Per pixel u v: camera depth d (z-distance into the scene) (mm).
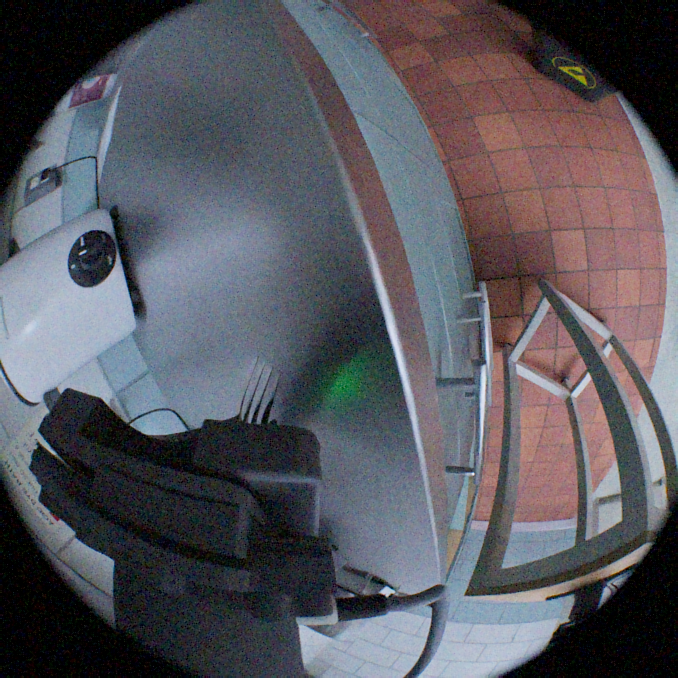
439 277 231
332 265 73
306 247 74
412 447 93
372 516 157
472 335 534
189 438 76
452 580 1068
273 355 112
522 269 699
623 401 151
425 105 556
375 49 367
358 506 157
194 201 93
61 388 251
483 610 658
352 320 79
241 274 97
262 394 116
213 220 91
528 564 149
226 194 80
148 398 457
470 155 598
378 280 68
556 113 291
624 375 529
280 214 73
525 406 913
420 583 287
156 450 53
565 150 369
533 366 822
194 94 58
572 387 649
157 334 234
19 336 66
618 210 331
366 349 82
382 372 83
